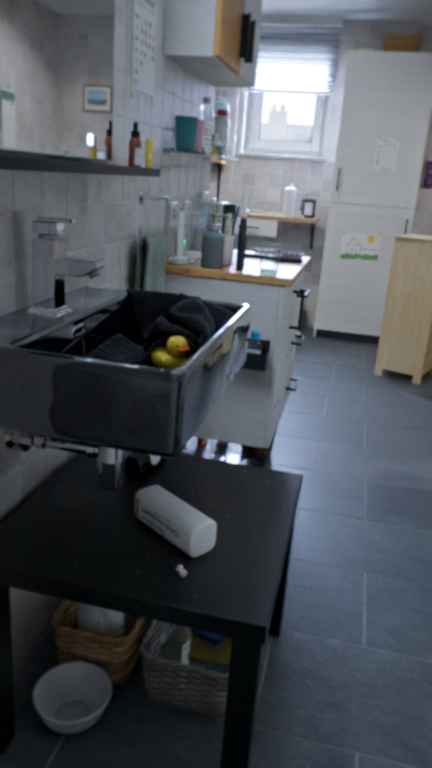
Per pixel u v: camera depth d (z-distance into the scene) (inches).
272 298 76.98
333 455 108.16
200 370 40.24
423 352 148.90
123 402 37.62
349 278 181.89
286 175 191.35
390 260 177.78
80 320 49.09
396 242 146.36
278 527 50.88
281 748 51.58
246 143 196.29
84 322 49.70
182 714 54.14
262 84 183.65
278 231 187.42
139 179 70.11
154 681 54.33
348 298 183.59
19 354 38.41
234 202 197.36
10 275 46.83
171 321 51.12
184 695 54.06
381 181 172.40
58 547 46.09
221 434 83.90
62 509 51.21
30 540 46.69
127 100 63.76
